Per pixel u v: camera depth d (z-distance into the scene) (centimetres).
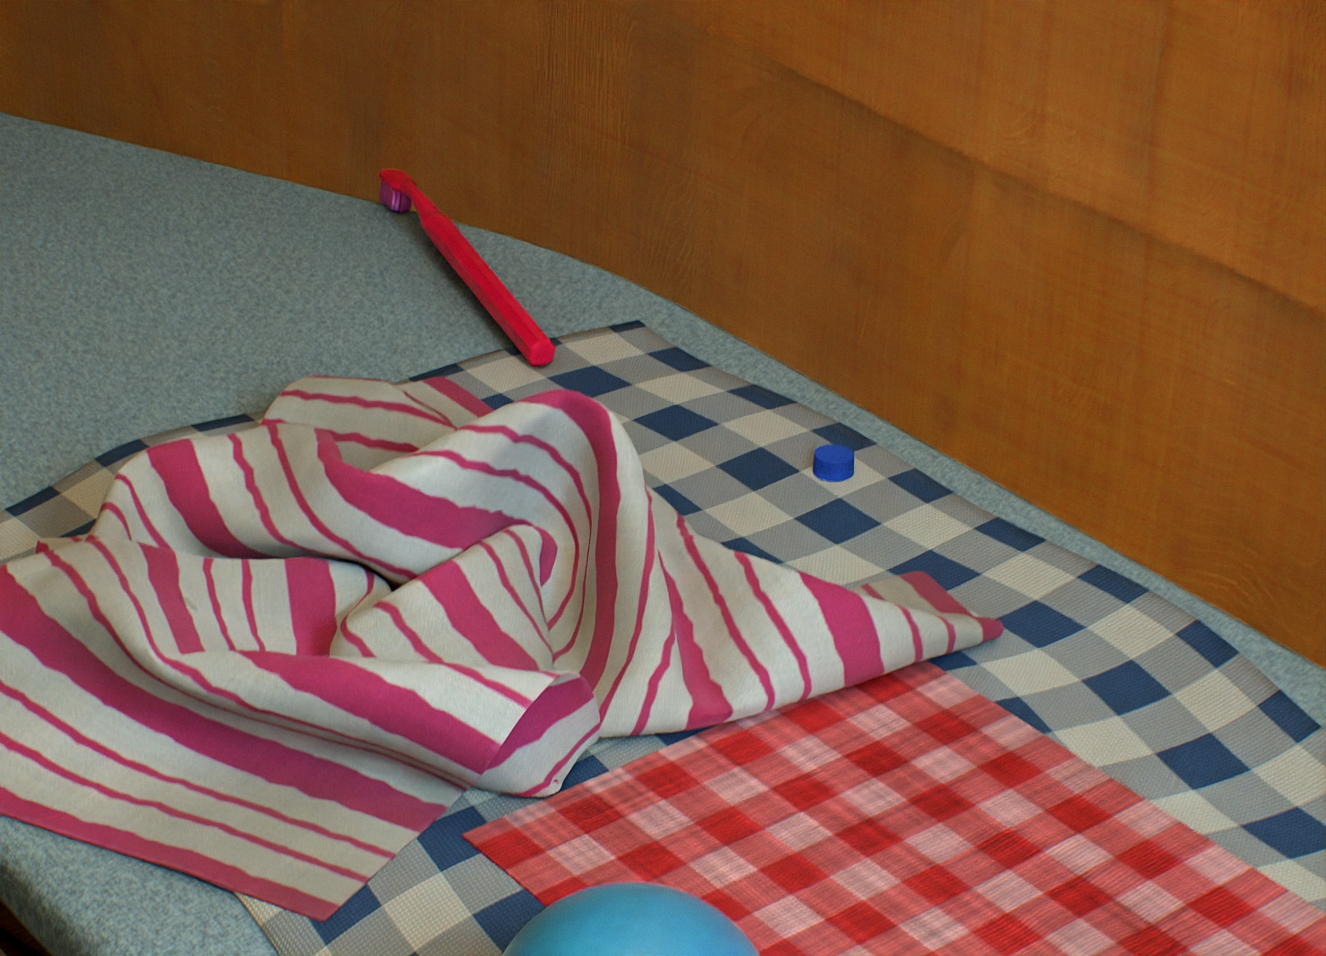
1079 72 105.3
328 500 85.9
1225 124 100.9
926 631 86.5
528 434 87.4
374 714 78.1
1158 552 109.8
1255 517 105.6
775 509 96.2
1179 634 89.6
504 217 138.7
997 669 87.7
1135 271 106.2
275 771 81.6
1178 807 81.4
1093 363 109.2
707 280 127.8
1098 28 104.0
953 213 112.6
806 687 84.6
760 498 96.8
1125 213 105.7
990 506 96.8
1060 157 107.2
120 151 122.6
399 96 144.4
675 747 83.4
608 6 127.2
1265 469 104.5
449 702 77.7
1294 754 83.8
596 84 129.4
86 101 174.1
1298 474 103.3
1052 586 92.0
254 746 81.7
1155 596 91.6
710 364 105.8
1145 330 106.8
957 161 111.6
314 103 151.4
